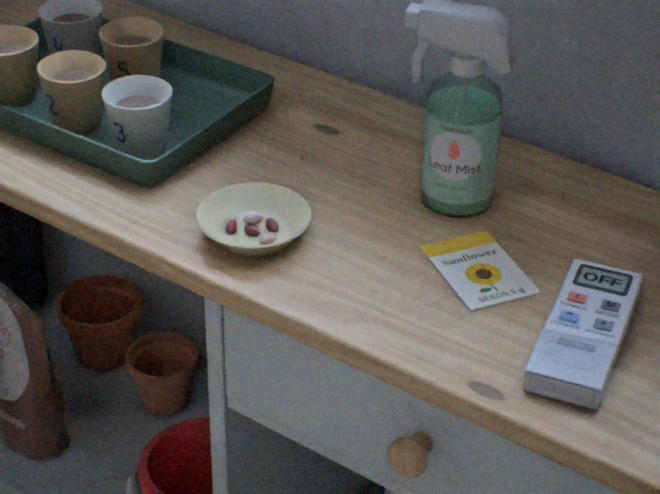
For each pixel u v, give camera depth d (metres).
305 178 1.262
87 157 1.263
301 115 1.352
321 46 1.454
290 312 1.105
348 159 1.289
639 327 1.096
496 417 1.016
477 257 1.164
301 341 1.105
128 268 1.752
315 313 1.104
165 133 1.271
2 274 1.725
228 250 1.158
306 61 1.476
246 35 1.510
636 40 1.235
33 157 1.283
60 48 1.384
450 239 1.184
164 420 1.653
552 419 1.009
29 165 1.272
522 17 1.293
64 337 1.774
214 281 1.137
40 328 1.493
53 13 1.404
